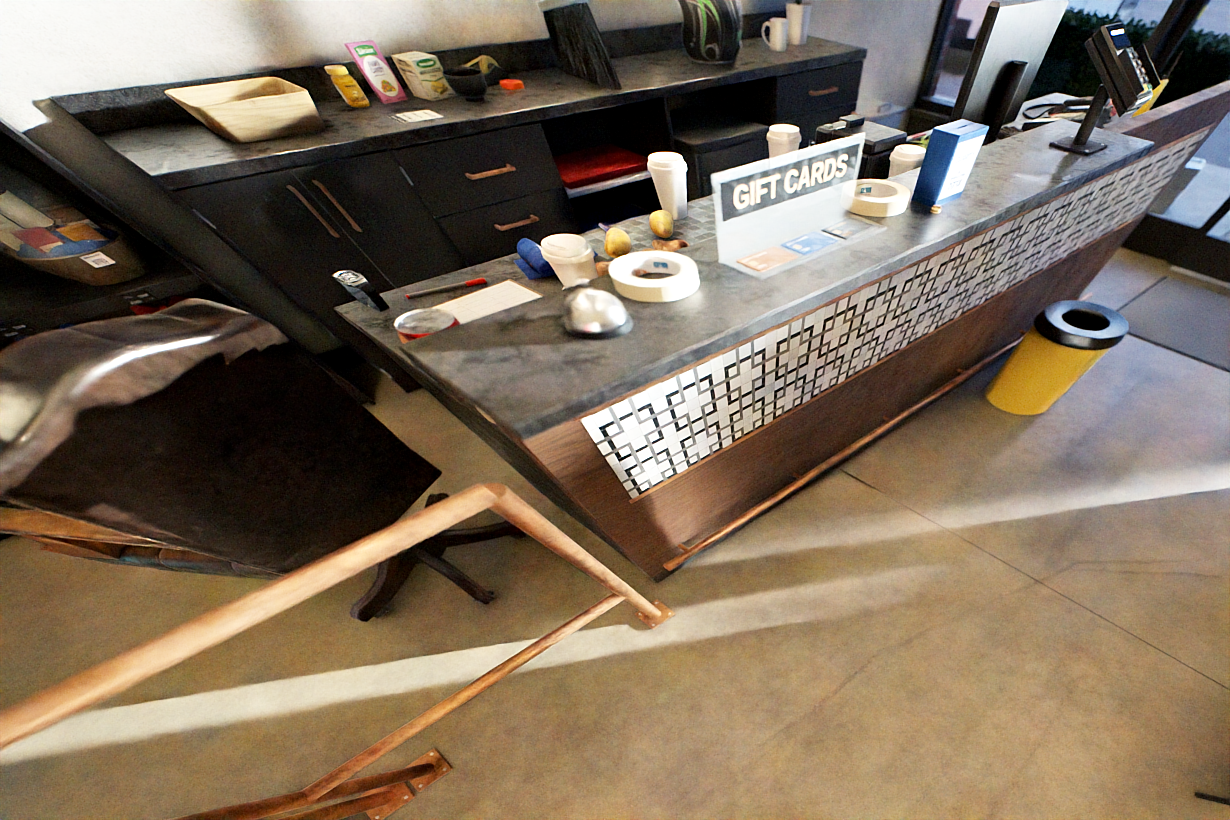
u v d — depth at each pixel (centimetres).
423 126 130.2
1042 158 91.8
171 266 130.0
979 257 112.8
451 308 82.4
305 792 84.0
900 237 71.0
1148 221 272.7
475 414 71.8
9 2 101.3
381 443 96.2
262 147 118.0
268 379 69.1
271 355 68.3
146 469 60.0
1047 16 96.0
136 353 54.5
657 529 114.0
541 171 156.6
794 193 63.3
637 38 174.8
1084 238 156.3
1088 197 129.2
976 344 171.5
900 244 69.8
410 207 141.7
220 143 118.3
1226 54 223.1
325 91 136.9
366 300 81.8
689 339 54.7
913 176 84.2
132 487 59.6
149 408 57.6
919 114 290.9
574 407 49.0
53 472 52.4
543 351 52.4
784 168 59.0
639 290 57.1
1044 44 102.0
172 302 137.0
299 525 86.2
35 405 49.6
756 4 193.8
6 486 49.5
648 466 88.3
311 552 91.6
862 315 97.1
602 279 61.1
